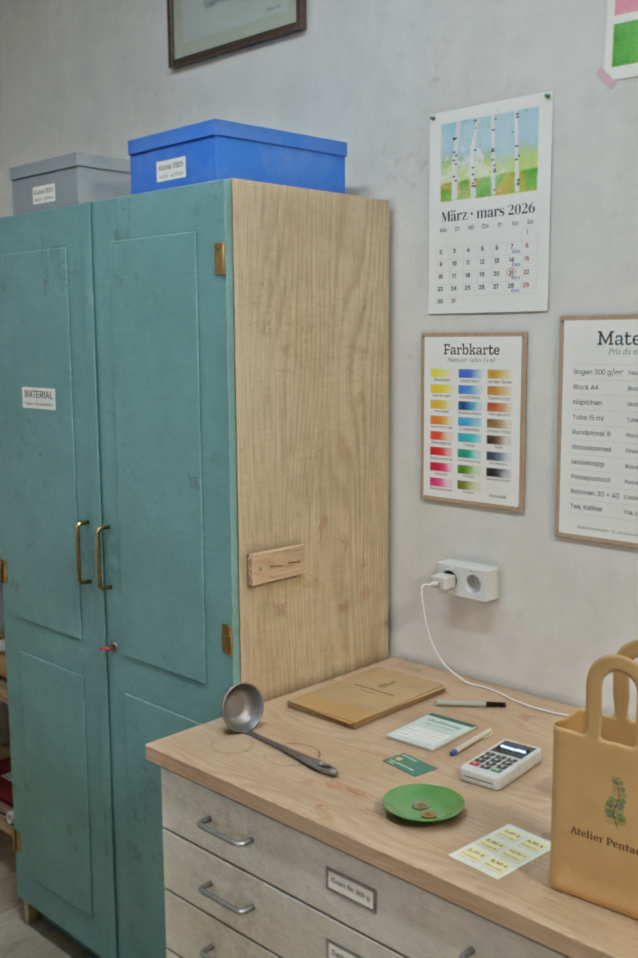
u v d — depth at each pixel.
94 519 2.329
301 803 1.632
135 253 2.122
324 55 2.362
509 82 2.029
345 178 2.355
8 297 2.498
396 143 2.242
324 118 2.382
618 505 1.949
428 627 2.320
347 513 2.244
